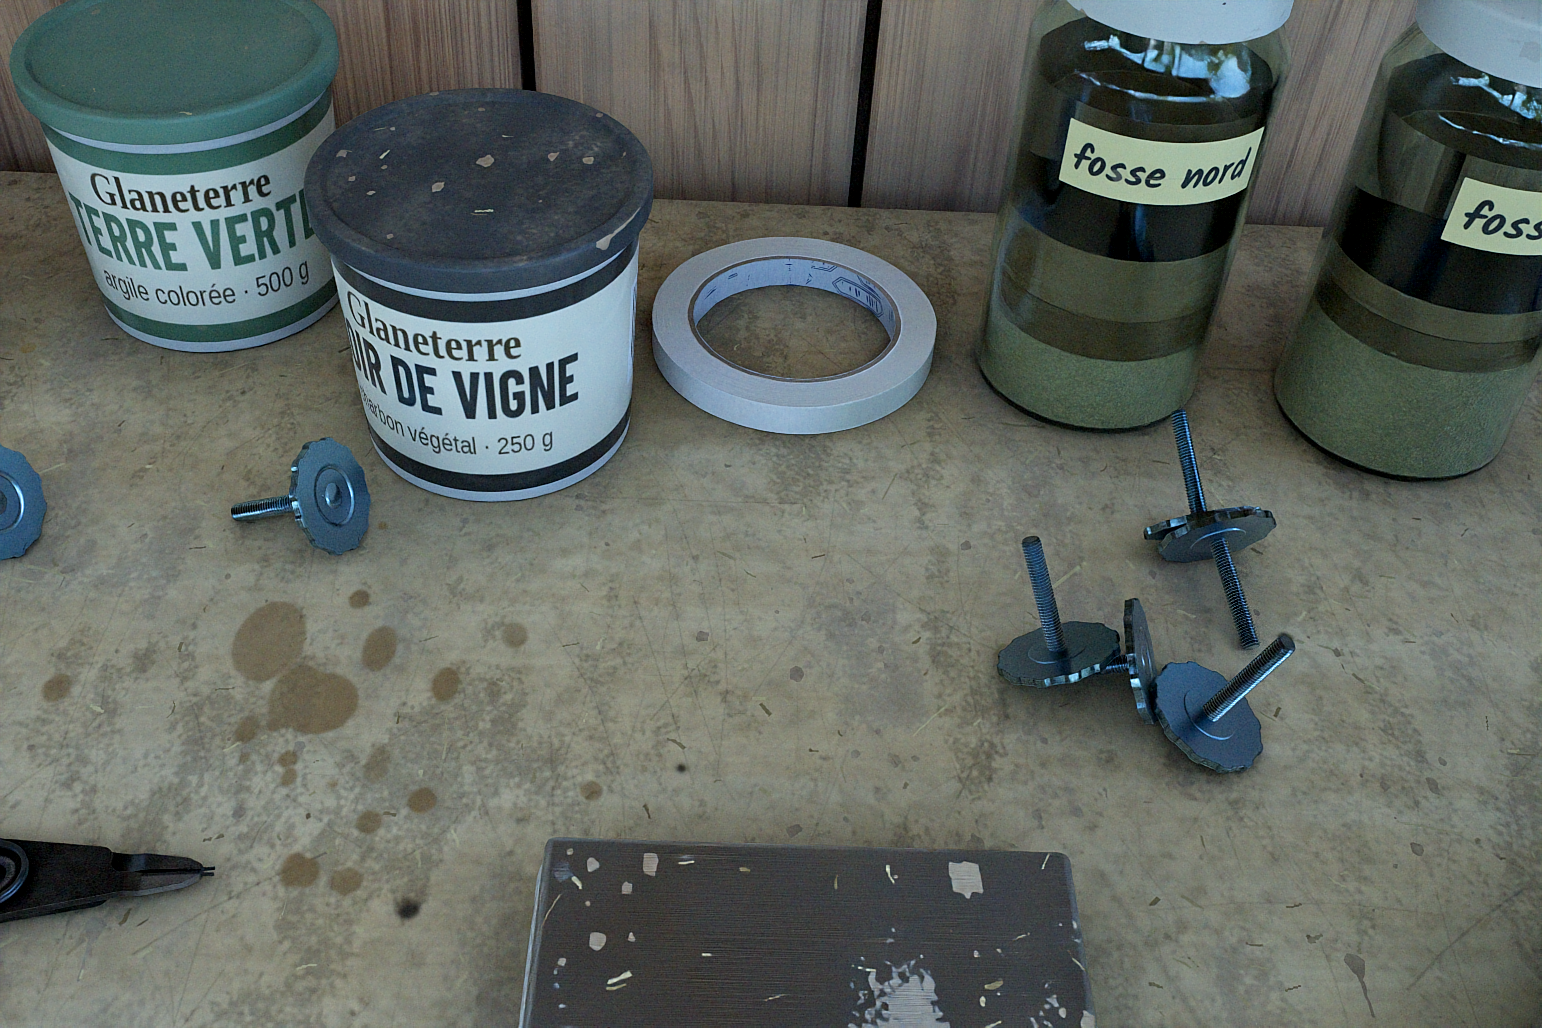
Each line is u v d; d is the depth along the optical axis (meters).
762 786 0.452
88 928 0.409
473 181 0.495
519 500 0.534
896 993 0.377
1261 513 0.498
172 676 0.471
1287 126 0.673
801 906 0.393
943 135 0.676
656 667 0.483
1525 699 0.490
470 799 0.444
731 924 0.389
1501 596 0.523
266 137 0.535
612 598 0.503
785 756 0.460
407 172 0.497
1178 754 0.468
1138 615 0.469
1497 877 0.441
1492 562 0.534
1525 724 0.482
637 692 0.475
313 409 0.564
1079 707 0.479
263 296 0.573
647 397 0.577
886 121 0.672
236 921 0.412
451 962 0.406
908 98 0.664
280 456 0.545
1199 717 0.464
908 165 0.686
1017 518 0.539
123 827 0.432
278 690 0.469
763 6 0.636
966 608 0.507
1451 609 0.517
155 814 0.435
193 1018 0.392
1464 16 0.464
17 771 0.443
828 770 0.457
